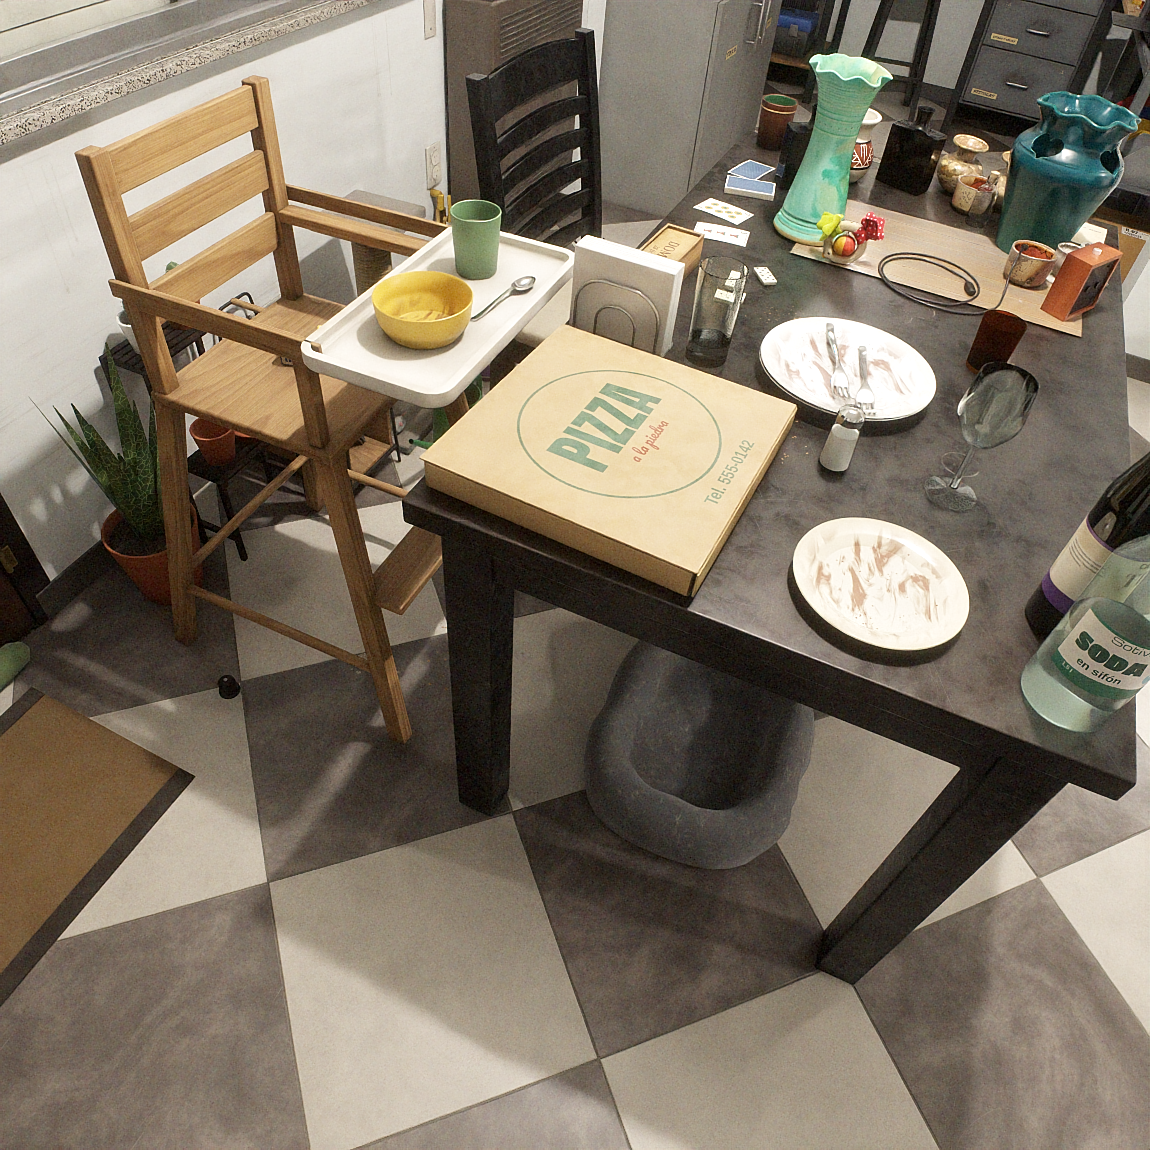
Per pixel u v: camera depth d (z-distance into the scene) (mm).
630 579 885
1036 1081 1247
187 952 1301
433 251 1232
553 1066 1230
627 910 1398
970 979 1350
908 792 1582
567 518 877
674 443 973
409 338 1039
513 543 911
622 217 3168
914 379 1145
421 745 1585
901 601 882
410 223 1292
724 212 1510
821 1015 1301
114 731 1557
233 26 1610
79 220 1457
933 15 3826
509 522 931
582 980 1317
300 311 1436
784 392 1137
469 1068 1220
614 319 1164
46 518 1630
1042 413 1149
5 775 1475
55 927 1305
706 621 859
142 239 1118
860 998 1322
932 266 1424
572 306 1182
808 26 4106
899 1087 1235
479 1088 1203
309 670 1682
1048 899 1450
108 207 1040
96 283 1540
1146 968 1373
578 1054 1243
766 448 979
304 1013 1255
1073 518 1001
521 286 1189
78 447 1501
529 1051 1242
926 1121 1205
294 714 1611
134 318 1164
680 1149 1165
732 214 1508
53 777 1480
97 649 1680
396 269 1171
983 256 1468
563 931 1368
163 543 1673
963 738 811
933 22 3846
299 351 1050
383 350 1063
